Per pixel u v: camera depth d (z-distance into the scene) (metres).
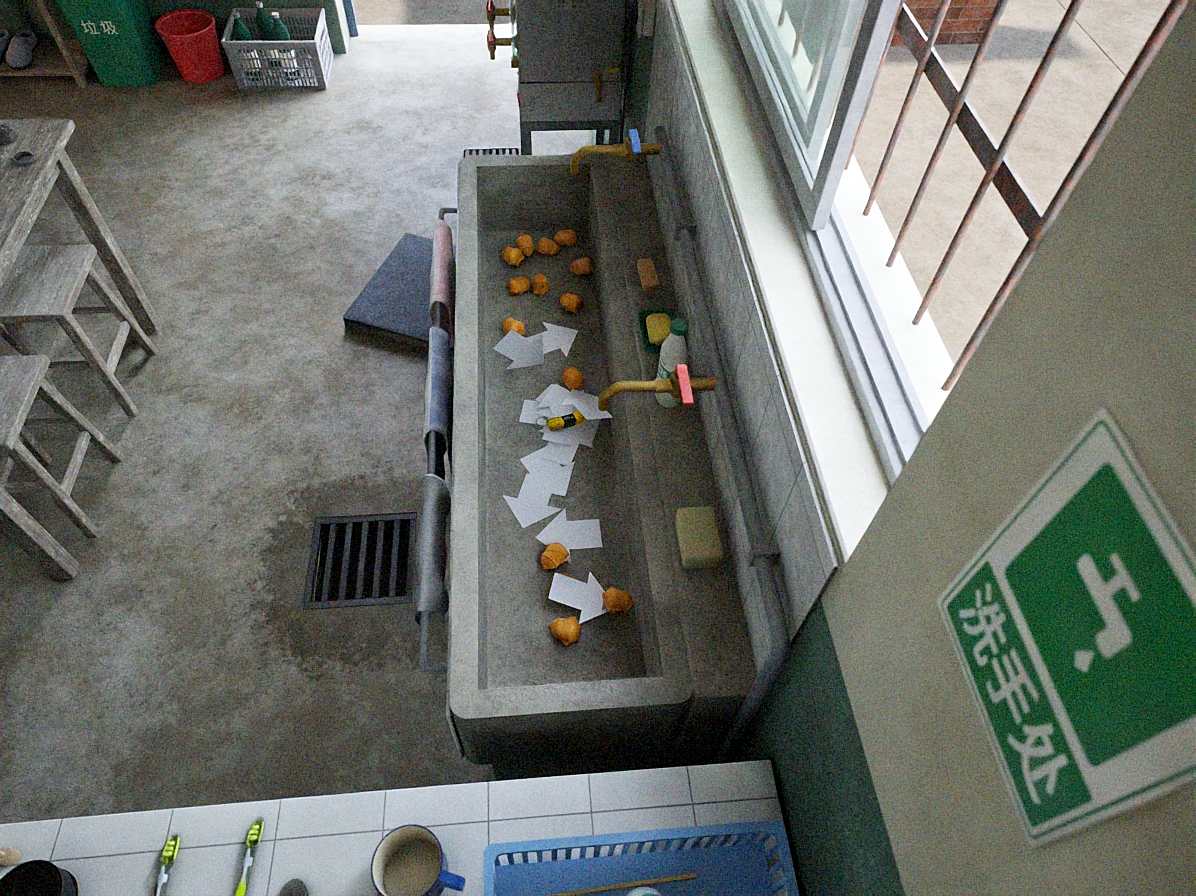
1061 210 0.528
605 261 1.901
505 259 2.184
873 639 0.853
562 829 1.160
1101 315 0.497
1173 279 0.442
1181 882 0.459
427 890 1.036
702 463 1.541
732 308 1.329
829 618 0.978
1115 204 0.481
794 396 1.072
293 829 1.150
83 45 3.559
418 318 2.824
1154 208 0.453
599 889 1.096
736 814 1.179
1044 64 0.852
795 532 1.066
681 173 1.686
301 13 3.784
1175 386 0.444
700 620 1.347
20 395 2.053
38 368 2.109
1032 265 0.560
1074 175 0.816
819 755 1.039
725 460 1.427
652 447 1.576
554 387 1.915
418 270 2.973
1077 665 0.532
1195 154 0.425
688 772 1.212
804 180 1.244
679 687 1.289
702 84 1.531
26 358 2.127
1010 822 0.621
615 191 2.044
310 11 3.780
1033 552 0.572
